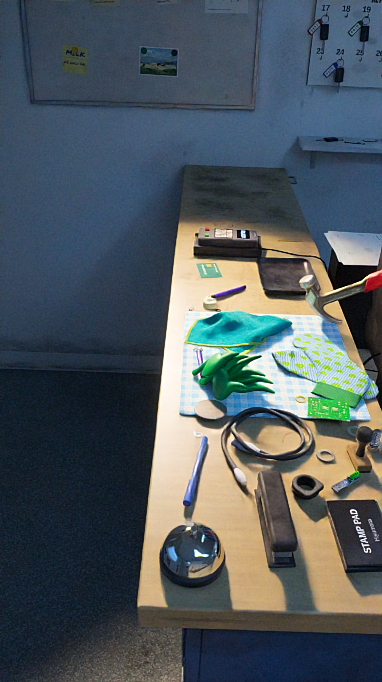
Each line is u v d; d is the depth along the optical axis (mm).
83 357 2828
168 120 2261
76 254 2554
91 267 2585
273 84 2188
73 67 2159
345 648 768
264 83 2186
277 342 1227
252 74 2162
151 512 841
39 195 2422
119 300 2666
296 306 1369
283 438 982
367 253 1583
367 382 1105
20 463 2330
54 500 2175
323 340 1230
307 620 722
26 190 2412
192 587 736
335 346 1212
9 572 1911
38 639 1723
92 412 2609
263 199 2012
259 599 729
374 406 1061
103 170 2365
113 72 2167
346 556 767
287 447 964
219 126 2269
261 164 2341
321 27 2064
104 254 2552
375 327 1466
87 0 2048
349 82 2167
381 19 2059
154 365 2845
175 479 896
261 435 987
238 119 2254
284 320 1265
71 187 2403
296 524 830
